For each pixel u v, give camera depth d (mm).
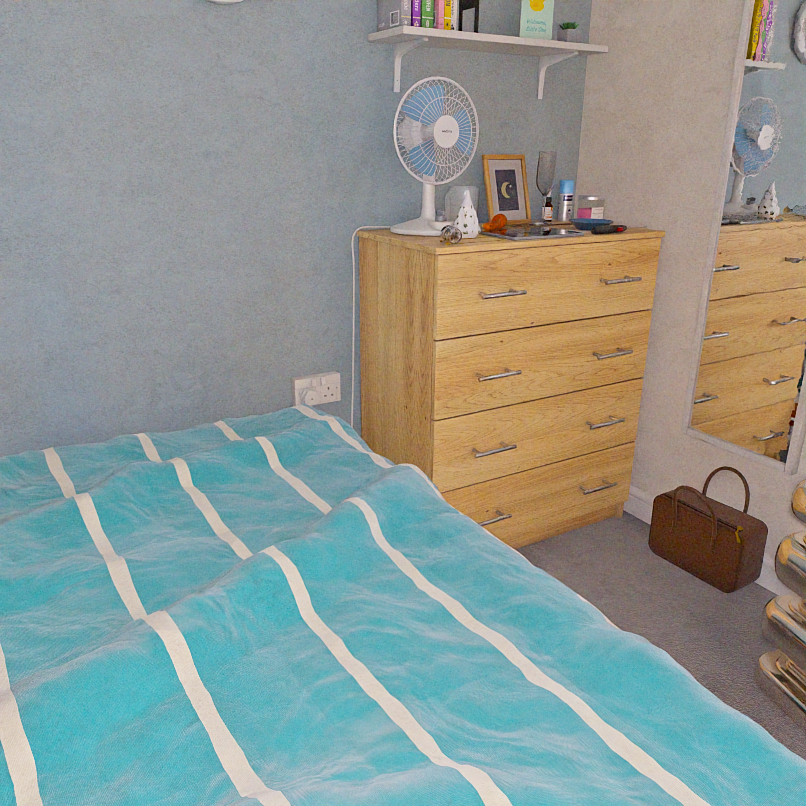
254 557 969
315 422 1502
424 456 1958
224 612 882
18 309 1707
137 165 1747
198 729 748
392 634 901
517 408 2026
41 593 967
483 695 798
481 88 2164
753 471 2049
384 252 1965
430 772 674
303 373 2139
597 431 2226
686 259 2127
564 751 722
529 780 681
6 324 1704
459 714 774
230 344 1998
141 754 722
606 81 2275
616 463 2317
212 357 1983
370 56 1962
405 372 1973
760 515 2053
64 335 1775
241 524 1154
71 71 1622
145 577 991
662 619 1920
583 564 2168
